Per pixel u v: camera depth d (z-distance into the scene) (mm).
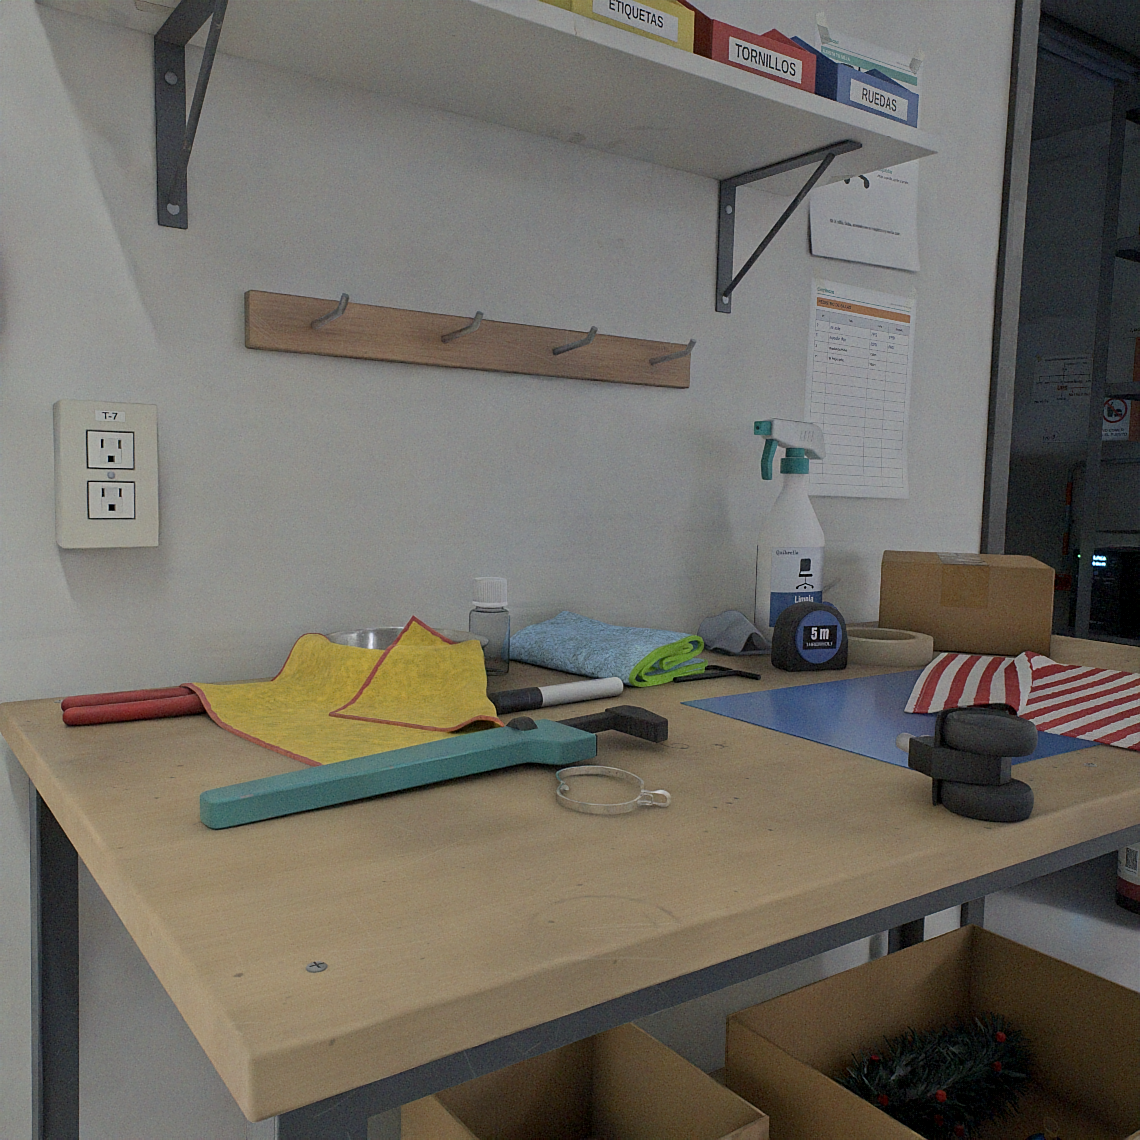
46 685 859
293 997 370
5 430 827
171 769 647
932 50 1434
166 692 811
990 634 1161
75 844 570
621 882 481
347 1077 353
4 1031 863
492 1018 386
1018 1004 1308
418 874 485
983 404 1571
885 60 1381
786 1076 1041
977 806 582
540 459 1120
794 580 1199
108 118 852
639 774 657
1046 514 4695
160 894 457
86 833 544
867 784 648
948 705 849
